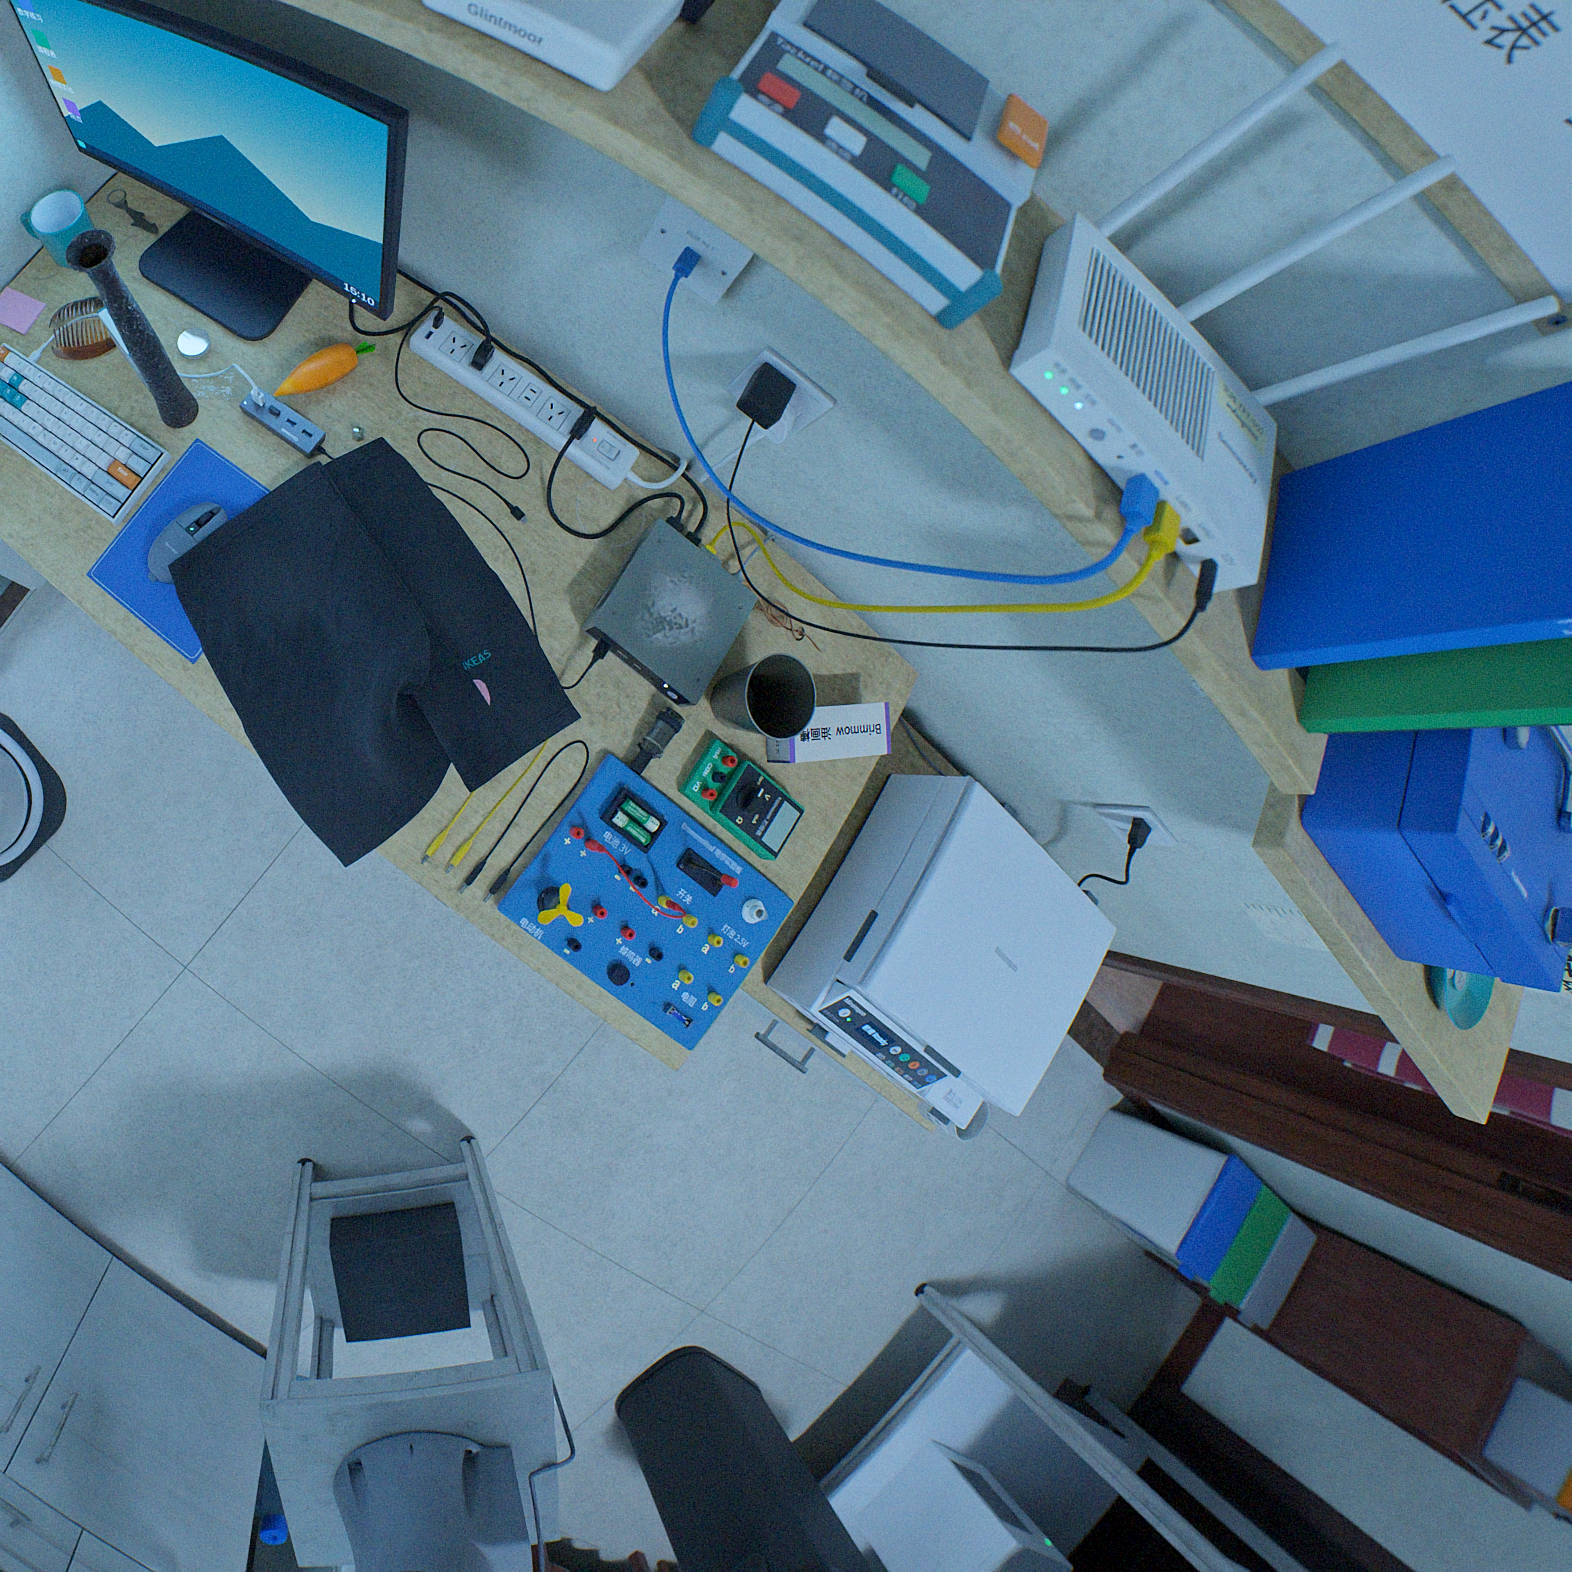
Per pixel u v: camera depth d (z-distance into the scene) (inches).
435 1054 54.11
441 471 32.64
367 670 30.81
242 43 19.80
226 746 60.31
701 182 11.72
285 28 24.65
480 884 29.35
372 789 30.30
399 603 30.97
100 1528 25.65
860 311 11.25
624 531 31.37
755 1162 48.76
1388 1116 19.07
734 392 25.50
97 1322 42.33
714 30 12.38
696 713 29.65
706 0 11.43
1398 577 5.77
